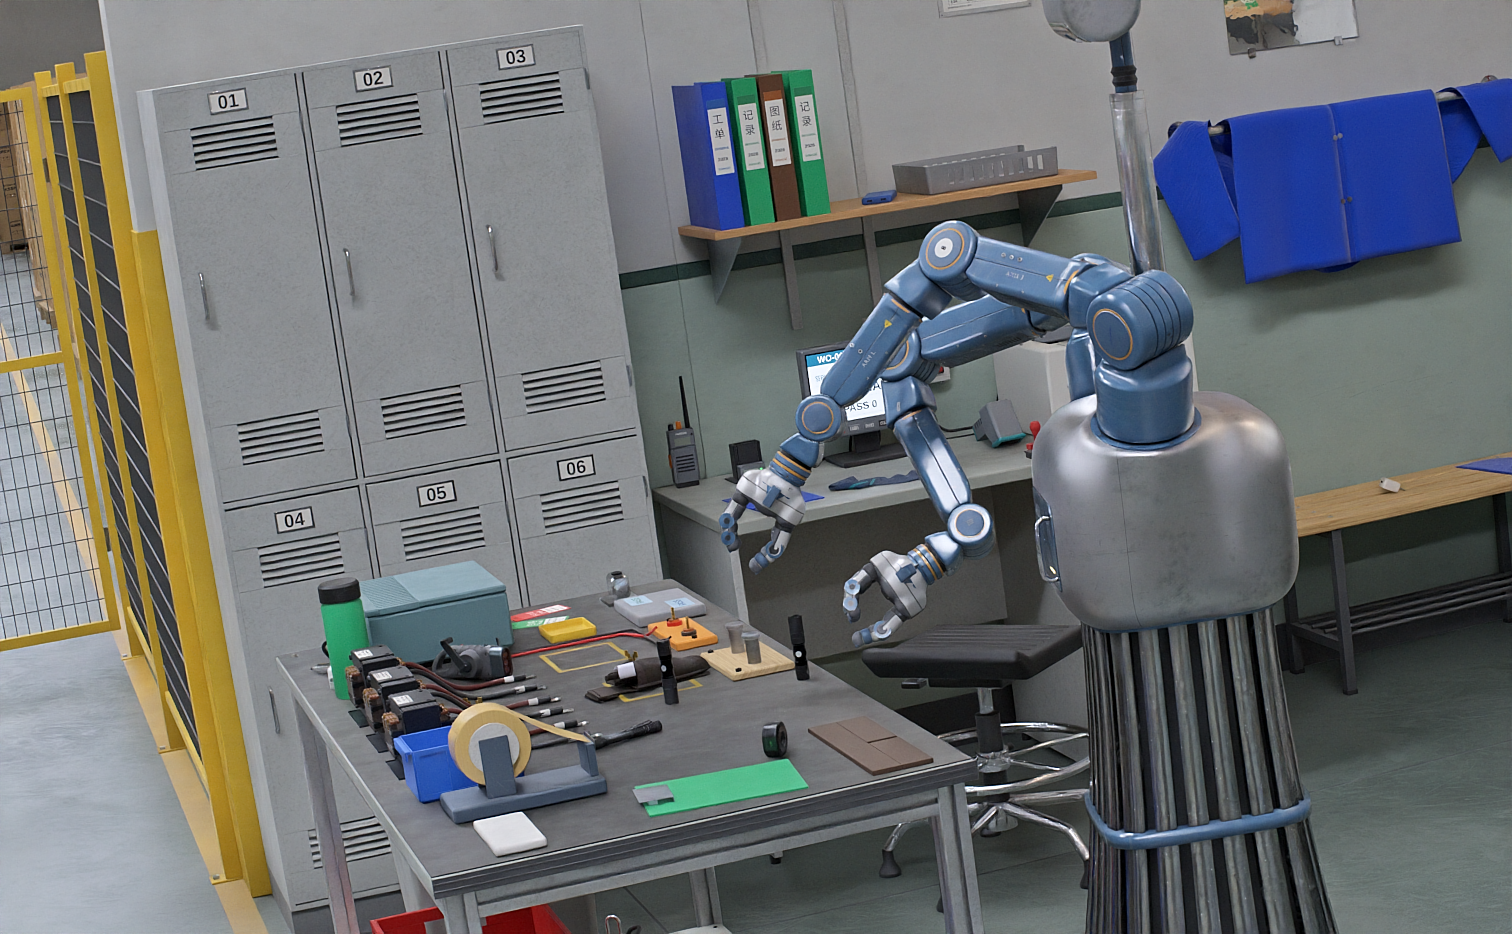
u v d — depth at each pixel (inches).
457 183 229.43
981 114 260.92
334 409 227.54
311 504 227.69
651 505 236.66
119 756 304.75
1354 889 210.67
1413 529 279.61
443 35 244.60
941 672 221.05
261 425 225.79
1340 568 262.24
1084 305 155.89
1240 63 268.69
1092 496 156.69
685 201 252.92
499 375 231.56
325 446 227.60
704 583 242.47
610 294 233.84
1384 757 242.84
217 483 225.07
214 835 268.20
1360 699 262.04
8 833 277.91
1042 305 158.31
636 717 164.32
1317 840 223.44
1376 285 275.61
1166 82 266.45
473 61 228.32
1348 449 276.38
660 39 250.73
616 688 171.15
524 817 144.75
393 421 229.52
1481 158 278.04
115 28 235.62
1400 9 273.59
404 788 155.23
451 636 184.31
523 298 231.57
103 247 276.55
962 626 230.88
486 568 232.79
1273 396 273.20
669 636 181.10
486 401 231.43
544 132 230.75
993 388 263.93
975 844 235.37
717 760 152.70
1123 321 153.01
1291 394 273.80
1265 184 265.08
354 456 228.43
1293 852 161.52
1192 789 160.53
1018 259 159.49
